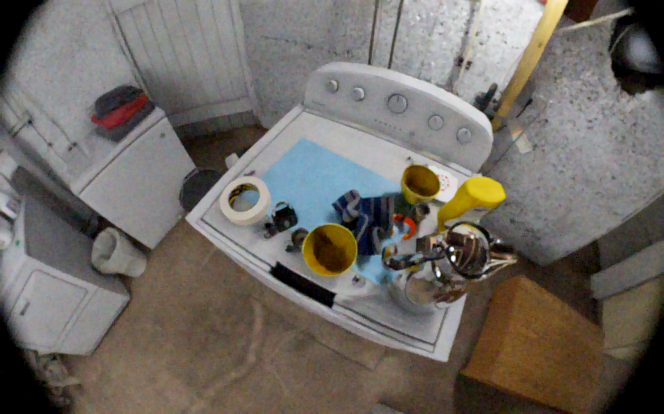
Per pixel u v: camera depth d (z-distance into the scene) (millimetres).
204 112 1826
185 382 884
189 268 1325
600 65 411
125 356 874
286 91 1618
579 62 478
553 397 510
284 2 1034
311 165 590
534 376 616
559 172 862
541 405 618
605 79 425
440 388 949
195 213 492
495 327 898
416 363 1057
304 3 992
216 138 2076
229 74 1620
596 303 1094
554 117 720
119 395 688
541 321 786
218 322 1146
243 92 1807
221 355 1029
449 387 946
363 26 963
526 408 744
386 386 981
